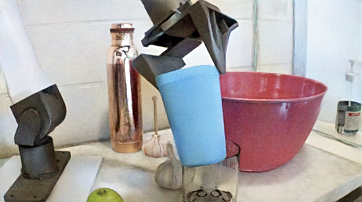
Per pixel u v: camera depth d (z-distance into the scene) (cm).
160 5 41.7
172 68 44.4
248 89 75.0
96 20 71.1
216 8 39.1
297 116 50.3
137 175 58.8
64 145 73.1
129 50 64.0
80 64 71.4
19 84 48.0
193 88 33.7
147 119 82.7
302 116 50.8
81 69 71.7
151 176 58.5
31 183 50.3
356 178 55.2
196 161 34.1
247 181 55.8
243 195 51.2
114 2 72.2
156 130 71.7
